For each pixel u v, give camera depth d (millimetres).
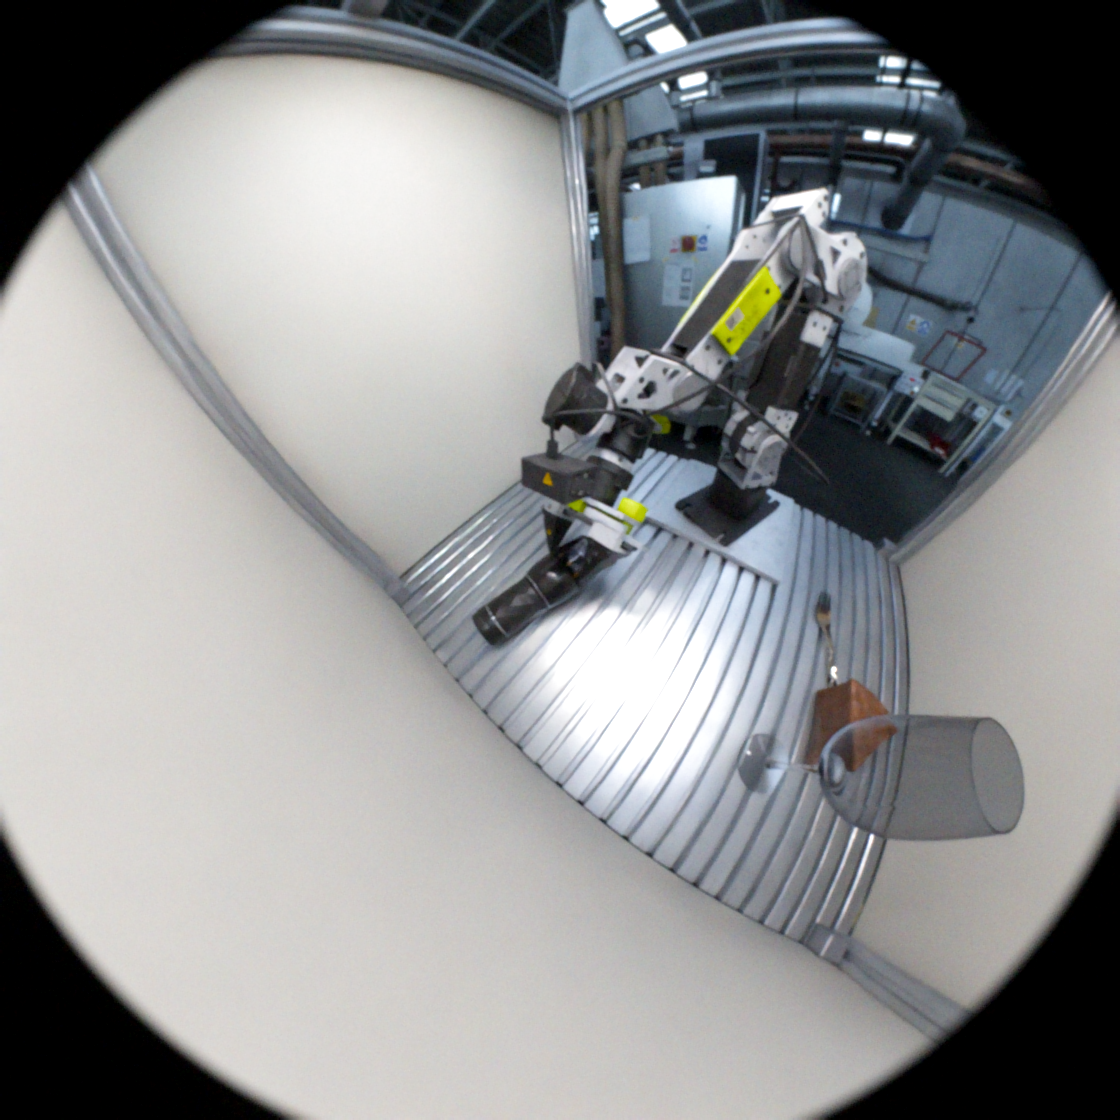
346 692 101
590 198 4709
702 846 163
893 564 302
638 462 563
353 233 130
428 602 391
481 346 333
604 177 704
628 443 267
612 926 62
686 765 217
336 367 208
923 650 187
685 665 285
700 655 289
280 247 93
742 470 356
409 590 412
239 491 123
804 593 311
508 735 262
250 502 132
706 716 245
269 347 143
